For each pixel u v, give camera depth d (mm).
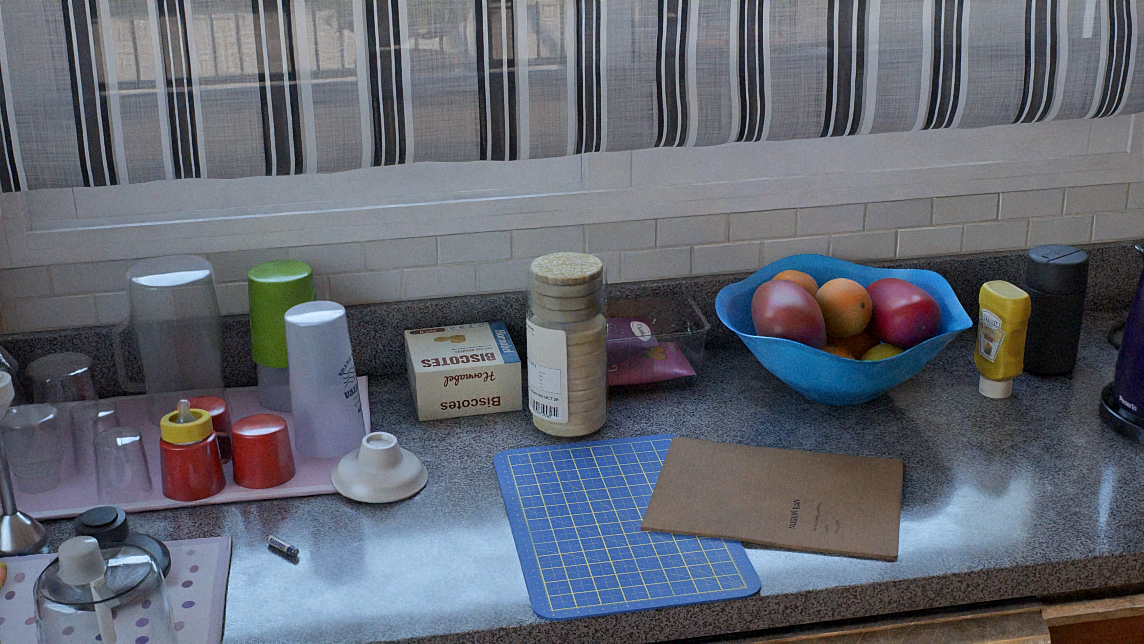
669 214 2005
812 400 1909
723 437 1826
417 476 1717
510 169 1986
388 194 1969
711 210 2013
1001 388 1906
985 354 1903
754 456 1772
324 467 1760
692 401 1918
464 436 1839
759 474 1731
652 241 2020
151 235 1885
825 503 1669
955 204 2082
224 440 1755
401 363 2002
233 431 1707
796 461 1759
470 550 1598
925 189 2060
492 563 1574
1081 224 2132
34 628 1470
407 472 1712
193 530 1644
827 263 2032
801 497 1682
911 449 1791
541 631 1477
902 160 2049
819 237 2064
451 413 1882
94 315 1919
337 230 1928
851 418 1868
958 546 1591
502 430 1852
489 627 1468
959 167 2056
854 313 1876
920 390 1938
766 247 2055
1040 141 2076
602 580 1536
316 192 1950
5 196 1832
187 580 1538
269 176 1930
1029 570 1560
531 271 1773
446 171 1971
